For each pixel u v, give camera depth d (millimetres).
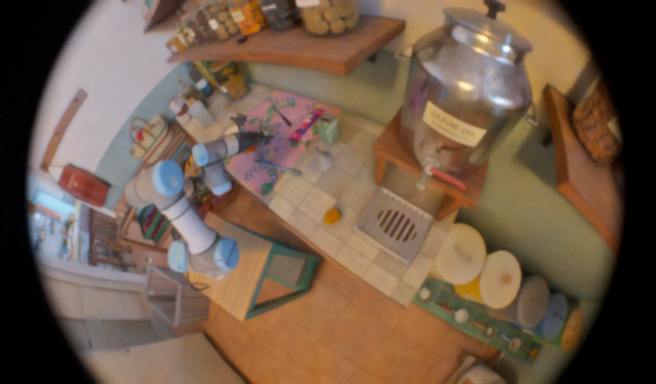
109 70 494
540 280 406
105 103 580
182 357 751
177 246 397
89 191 642
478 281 540
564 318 245
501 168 422
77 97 362
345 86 625
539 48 128
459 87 169
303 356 1052
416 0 233
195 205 1481
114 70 526
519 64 118
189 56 524
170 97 1009
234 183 1695
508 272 485
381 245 492
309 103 813
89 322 424
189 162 1340
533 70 171
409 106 287
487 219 645
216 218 649
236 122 497
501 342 520
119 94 647
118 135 770
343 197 593
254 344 1133
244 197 1721
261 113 854
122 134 797
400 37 341
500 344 517
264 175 687
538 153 281
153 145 905
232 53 358
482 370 569
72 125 404
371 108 644
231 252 423
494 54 125
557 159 126
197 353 894
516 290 446
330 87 679
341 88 648
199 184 480
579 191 87
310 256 1033
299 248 1425
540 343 387
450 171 307
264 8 286
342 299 1207
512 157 364
